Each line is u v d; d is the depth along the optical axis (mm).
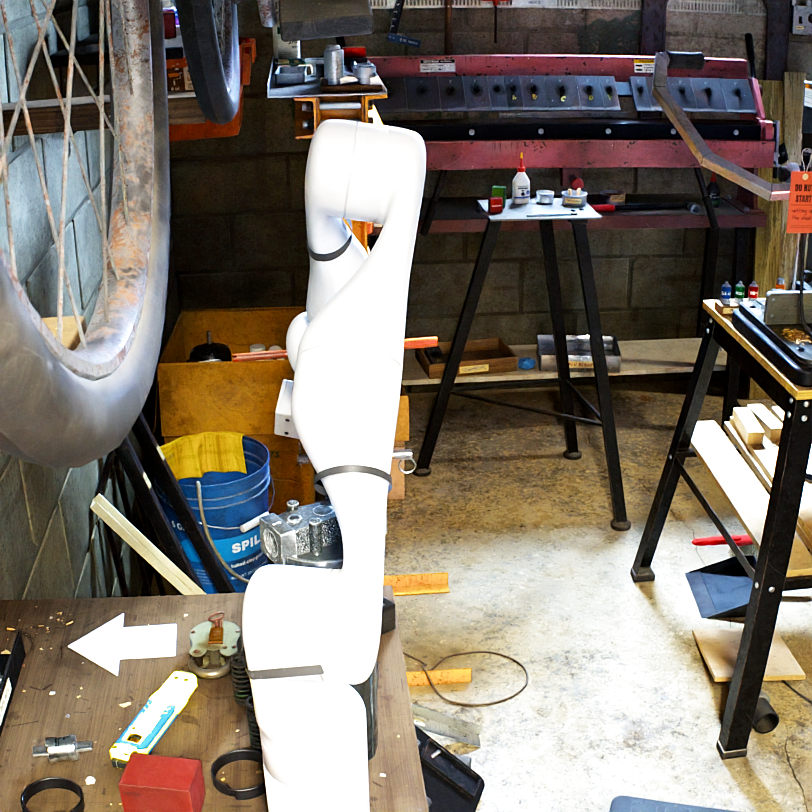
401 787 1118
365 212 1018
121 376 547
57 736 1183
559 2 3603
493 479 3485
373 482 900
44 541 1790
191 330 3414
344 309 943
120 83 743
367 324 937
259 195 3783
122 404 515
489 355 3800
